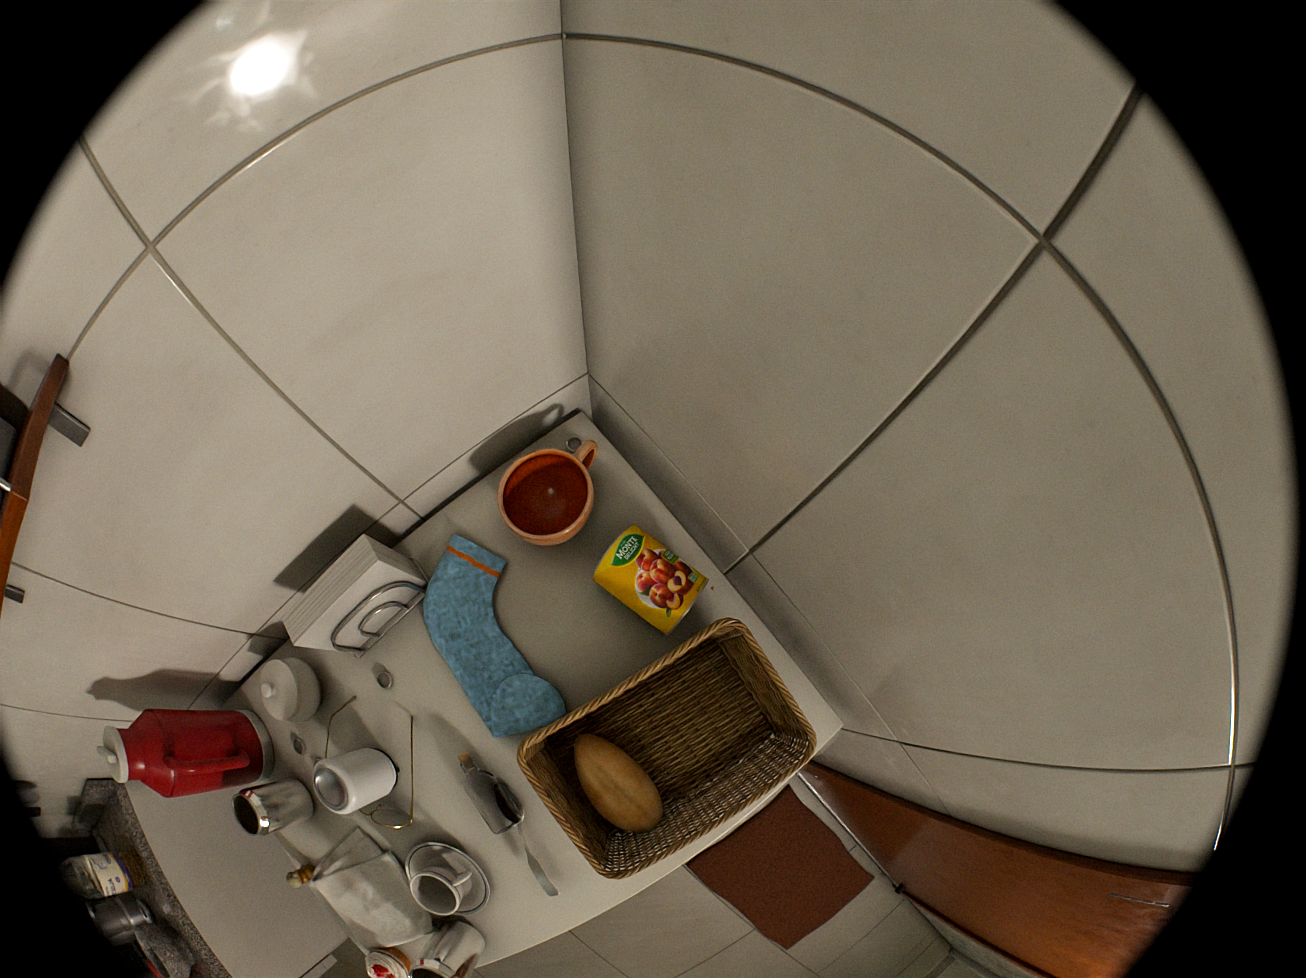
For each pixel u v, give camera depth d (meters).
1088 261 0.054
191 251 0.102
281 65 0.056
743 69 0.102
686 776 0.415
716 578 0.495
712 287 0.237
